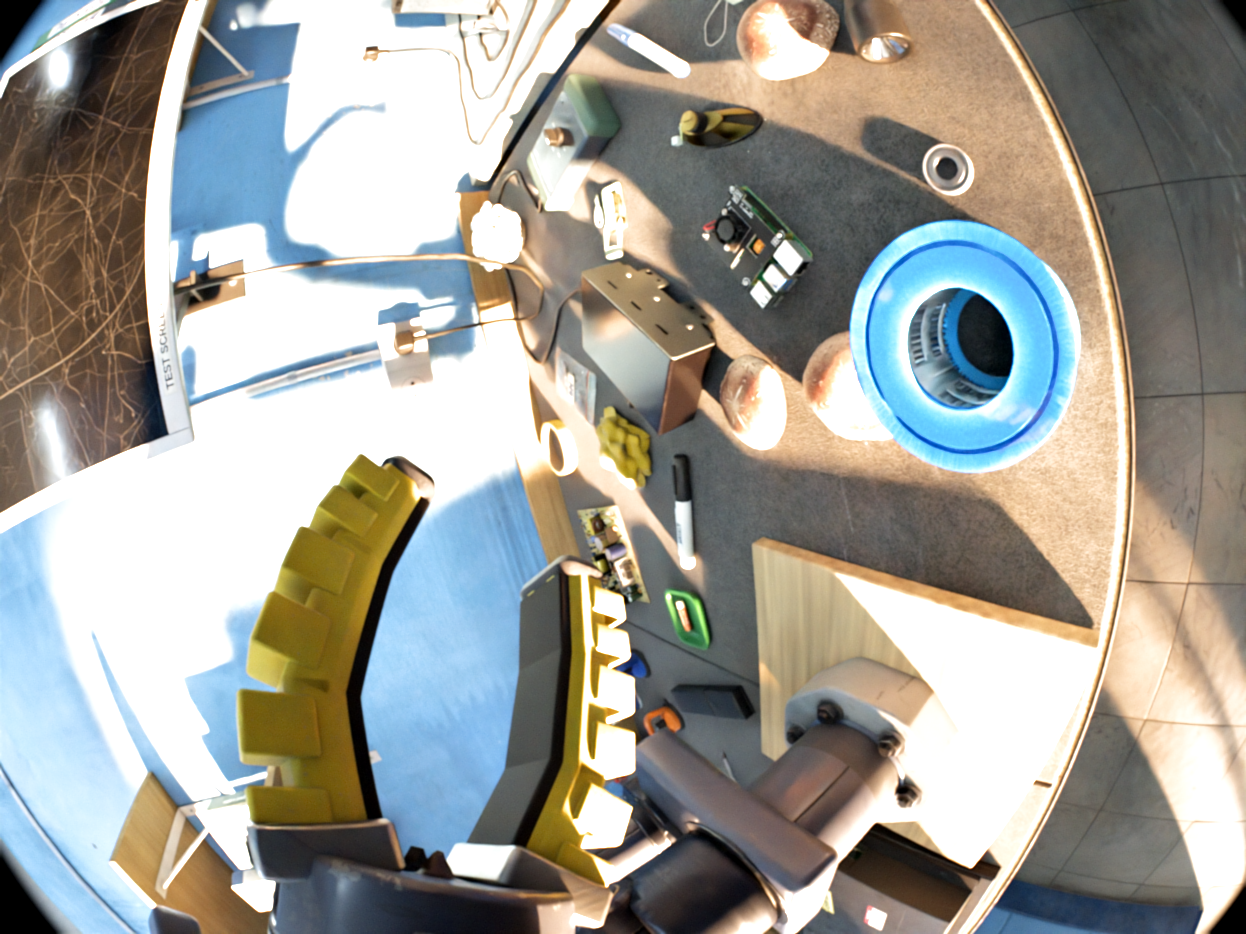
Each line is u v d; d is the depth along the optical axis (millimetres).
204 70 390
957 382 208
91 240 151
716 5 253
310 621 57
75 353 161
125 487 415
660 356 367
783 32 205
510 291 748
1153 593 507
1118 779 510
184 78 165
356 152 615
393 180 659
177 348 236
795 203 287
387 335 635
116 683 355
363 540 74
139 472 432
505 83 526
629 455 535
